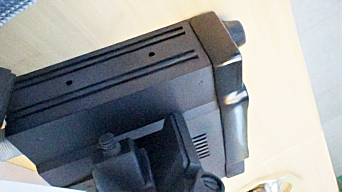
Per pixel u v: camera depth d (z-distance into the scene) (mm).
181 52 164
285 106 271
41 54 167
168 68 162
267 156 329
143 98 159
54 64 173
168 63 161
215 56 157
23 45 161
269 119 279
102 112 158
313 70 1877
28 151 162
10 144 171
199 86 165
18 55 164
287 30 207
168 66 162
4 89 135
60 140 163
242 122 191
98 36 169
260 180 358
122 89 156
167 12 171
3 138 172
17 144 156
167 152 161
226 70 159
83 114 155
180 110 175
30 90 165
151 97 160
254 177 356
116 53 171
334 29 1676
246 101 177
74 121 157
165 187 153
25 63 168
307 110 286
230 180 345
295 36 214
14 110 159
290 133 308
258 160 329
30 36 158
